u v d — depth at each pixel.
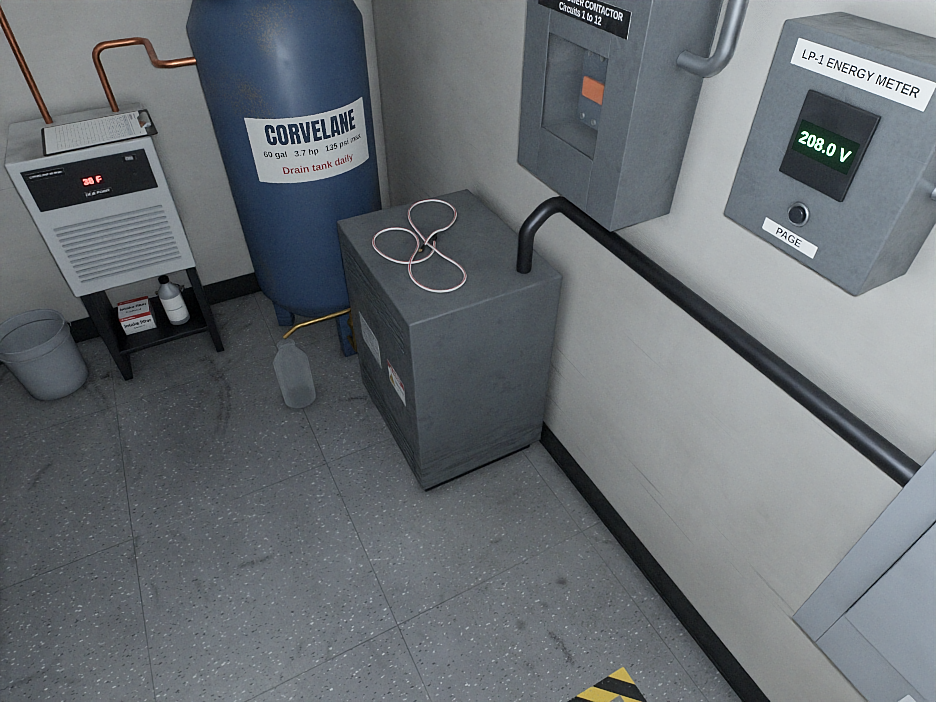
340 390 2.271
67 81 1.915
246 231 2.068
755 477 1.210
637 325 1.402
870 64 0.672
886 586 0.820
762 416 1.142
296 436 2.105
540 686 1.514
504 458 2.043
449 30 1.752
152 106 2.076
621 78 0.980
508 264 1.600
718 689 1.509
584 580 1.724
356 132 1.872
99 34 1.881
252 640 1.590
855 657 0.926
